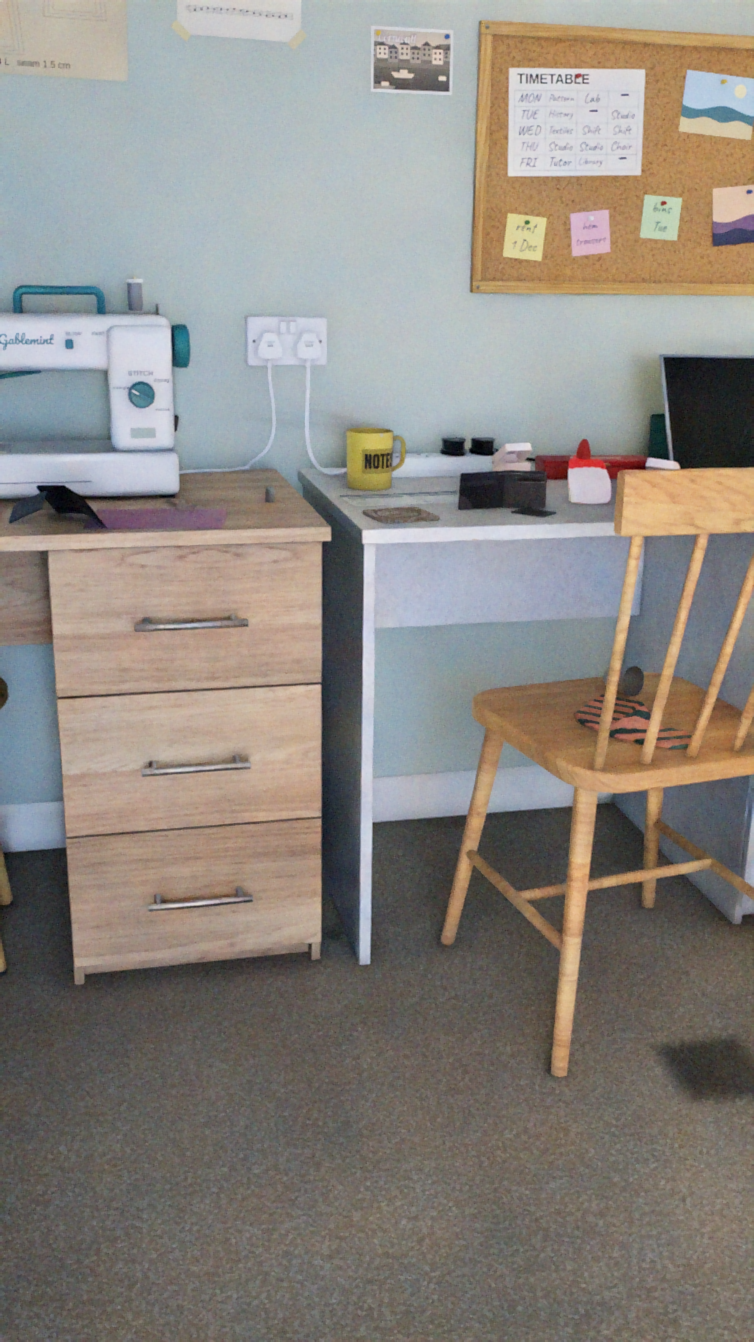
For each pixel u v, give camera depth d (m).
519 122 2.333
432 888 2.407
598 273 2.450
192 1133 1.724
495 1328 1.418
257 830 2.042
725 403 2.291
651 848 2.285
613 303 2.483
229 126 2.234
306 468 2.425
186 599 1.904
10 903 2.317
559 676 2.697
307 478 2.322
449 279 2.398
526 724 1.937
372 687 1.997
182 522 1.914
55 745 2.496
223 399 2.371
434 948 2.197
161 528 1.872
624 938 2.240
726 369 2.299
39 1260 1.503
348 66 2.248
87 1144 1.700
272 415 2.352
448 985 2.086
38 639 2.350
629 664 2.675
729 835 2.289
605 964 2.156
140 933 2.050
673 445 2.256
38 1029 1.950
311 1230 1.556
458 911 2.183
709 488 1.572
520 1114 1.774
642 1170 1.668
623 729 1.889
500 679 2.668
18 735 2.473
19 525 1.877
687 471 1.561
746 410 2.301
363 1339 1.400
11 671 2.433
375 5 2.229
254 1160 1.675
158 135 2.213
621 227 2.433
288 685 1.983
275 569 1.921
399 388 2.439
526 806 2.757
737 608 1.680
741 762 1.820
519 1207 1.600
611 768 1.774
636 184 2.415
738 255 2.501
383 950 2.188
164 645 1.918
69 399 2.310
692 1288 1.478
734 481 1.576
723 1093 1.826
